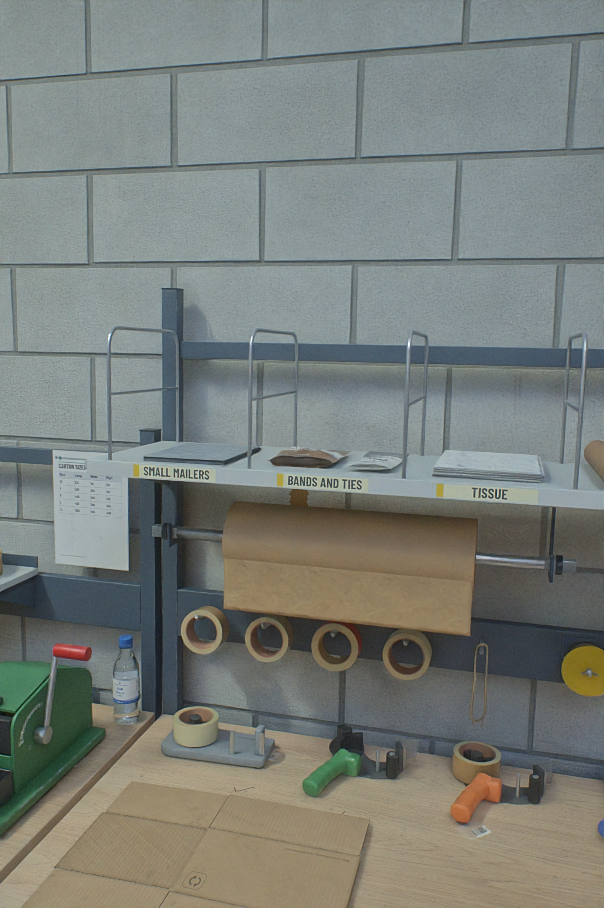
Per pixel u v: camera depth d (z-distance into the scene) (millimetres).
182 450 1592
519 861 1396
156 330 1660
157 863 1349
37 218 1933
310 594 1509
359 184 1718
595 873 1368
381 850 1419
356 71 1689
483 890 1318
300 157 1744
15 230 1953
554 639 1663
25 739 1541
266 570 1526
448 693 1812
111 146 1857
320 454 1471
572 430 1666
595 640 1637
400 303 1728
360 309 1753
